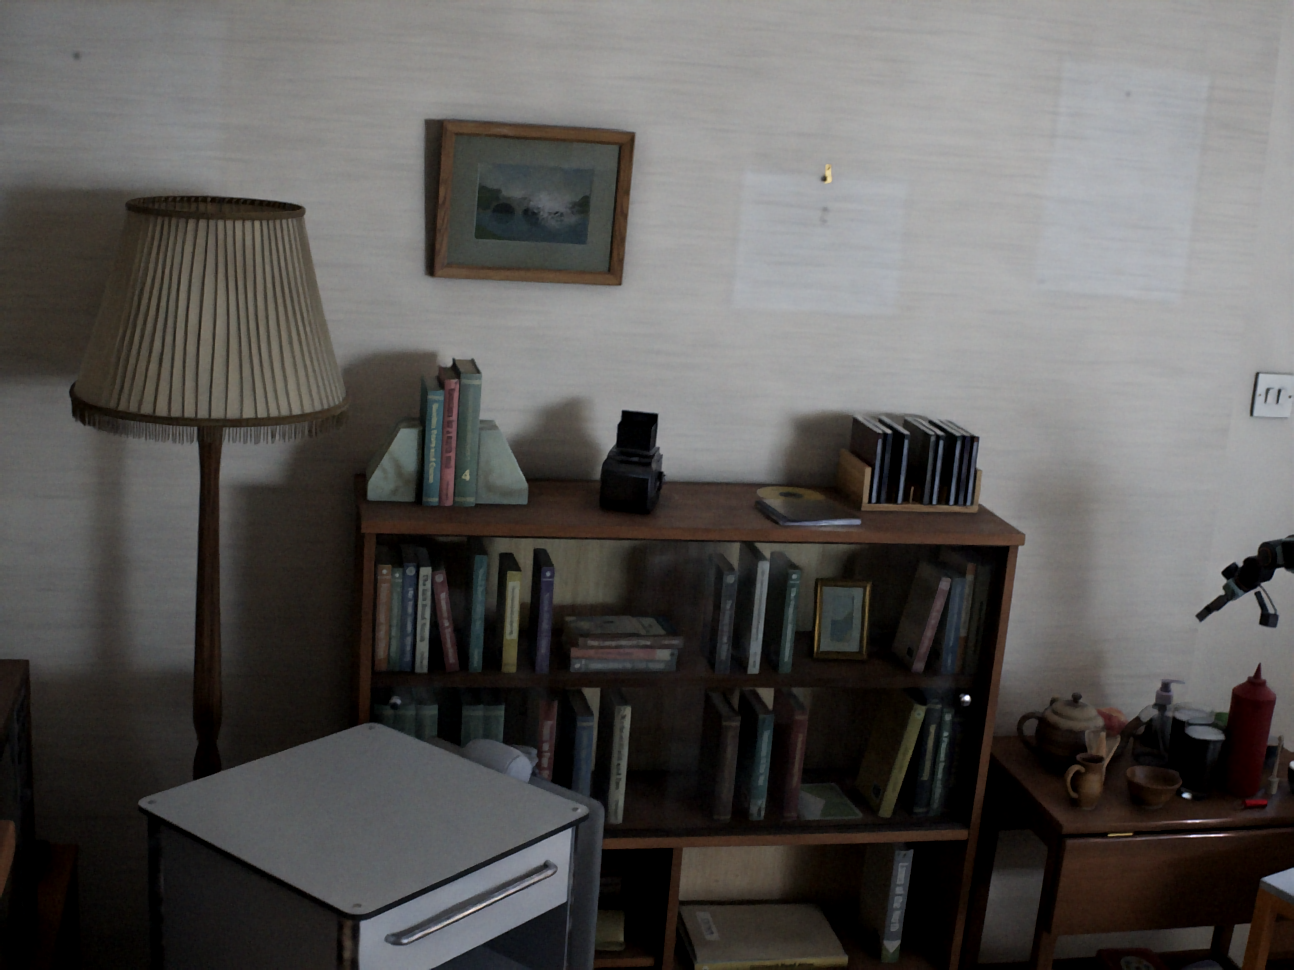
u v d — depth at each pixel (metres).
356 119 2.808
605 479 2.810
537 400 2.983
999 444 3.171
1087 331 3.151
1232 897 2.938
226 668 2.992
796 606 2.907
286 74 2.768
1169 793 2.916
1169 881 2.901
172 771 3.019
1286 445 3.292
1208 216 3.142
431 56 2.806
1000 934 3.439
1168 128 3.085
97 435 2.851
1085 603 3.288
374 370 2.916
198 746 2.765
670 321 2.995
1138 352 3.181
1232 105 3.098
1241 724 2.990
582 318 2.963
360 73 2.791
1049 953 2.955
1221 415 3.248
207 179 2.785
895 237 3.035
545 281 2.915
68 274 2.778
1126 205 3.105
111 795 3.008
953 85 2.988
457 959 2.473
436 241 2.858
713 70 2.901
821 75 2.939
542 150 2.850
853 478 2.996
